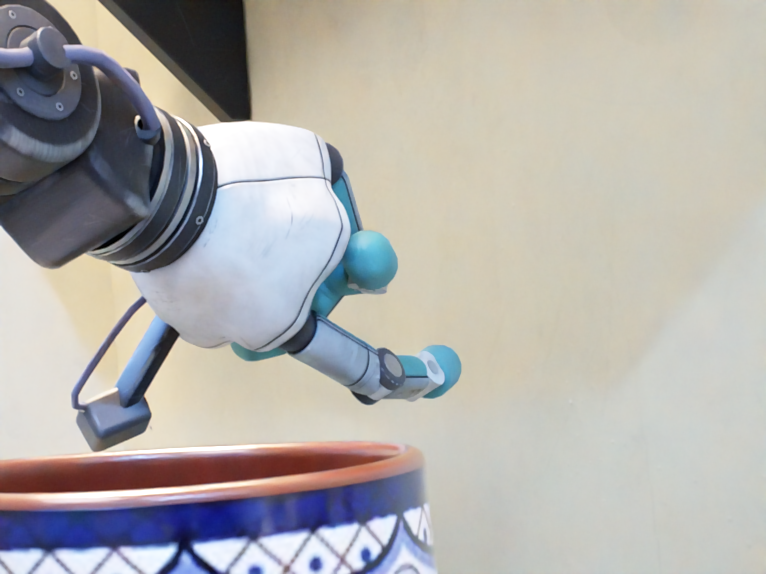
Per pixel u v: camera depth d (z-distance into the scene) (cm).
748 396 67.8
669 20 70.8
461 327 83.5
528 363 79.3
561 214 77.1
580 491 76.5
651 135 72.0
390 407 88.7
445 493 84.9
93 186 57.6
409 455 33.0
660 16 71.3
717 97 68.7
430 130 85.0
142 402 67.1
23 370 111.2
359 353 67.5
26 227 59.3
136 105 58.4
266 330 64.3
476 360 82.6
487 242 81.6
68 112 55.3
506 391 80.7
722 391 69.0
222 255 62.4
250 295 63.2
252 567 29.4
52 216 58.8
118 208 58.1
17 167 54.2
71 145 55.1
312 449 38.2
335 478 30.5
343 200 68.2
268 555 29.5
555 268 77.5
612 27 73.8
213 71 97.9
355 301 91.0
